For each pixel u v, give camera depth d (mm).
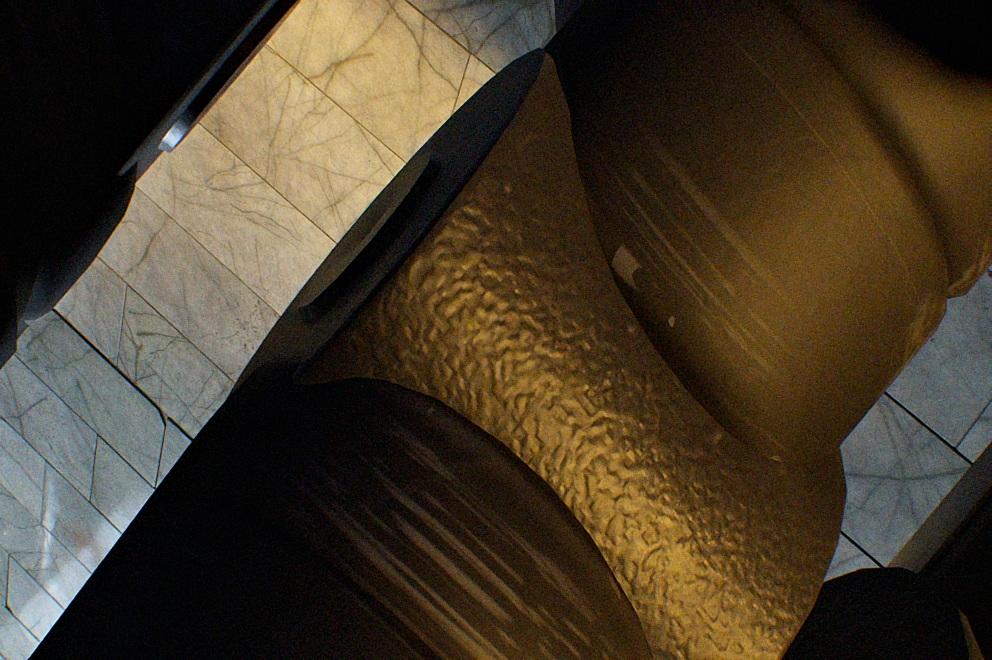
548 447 51
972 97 52
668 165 52
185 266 2025
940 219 54
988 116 53
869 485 1501
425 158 59
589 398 51
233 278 1973
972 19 52
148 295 2111
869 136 52
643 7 55
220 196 1908
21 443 2552
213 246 1966
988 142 53
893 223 53
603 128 53
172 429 2241
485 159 50
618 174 52
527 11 1478
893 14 51
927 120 52
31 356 2392
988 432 1388
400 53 1606
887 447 1466
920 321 56
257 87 1768
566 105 54
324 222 1810
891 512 1501
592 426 51
